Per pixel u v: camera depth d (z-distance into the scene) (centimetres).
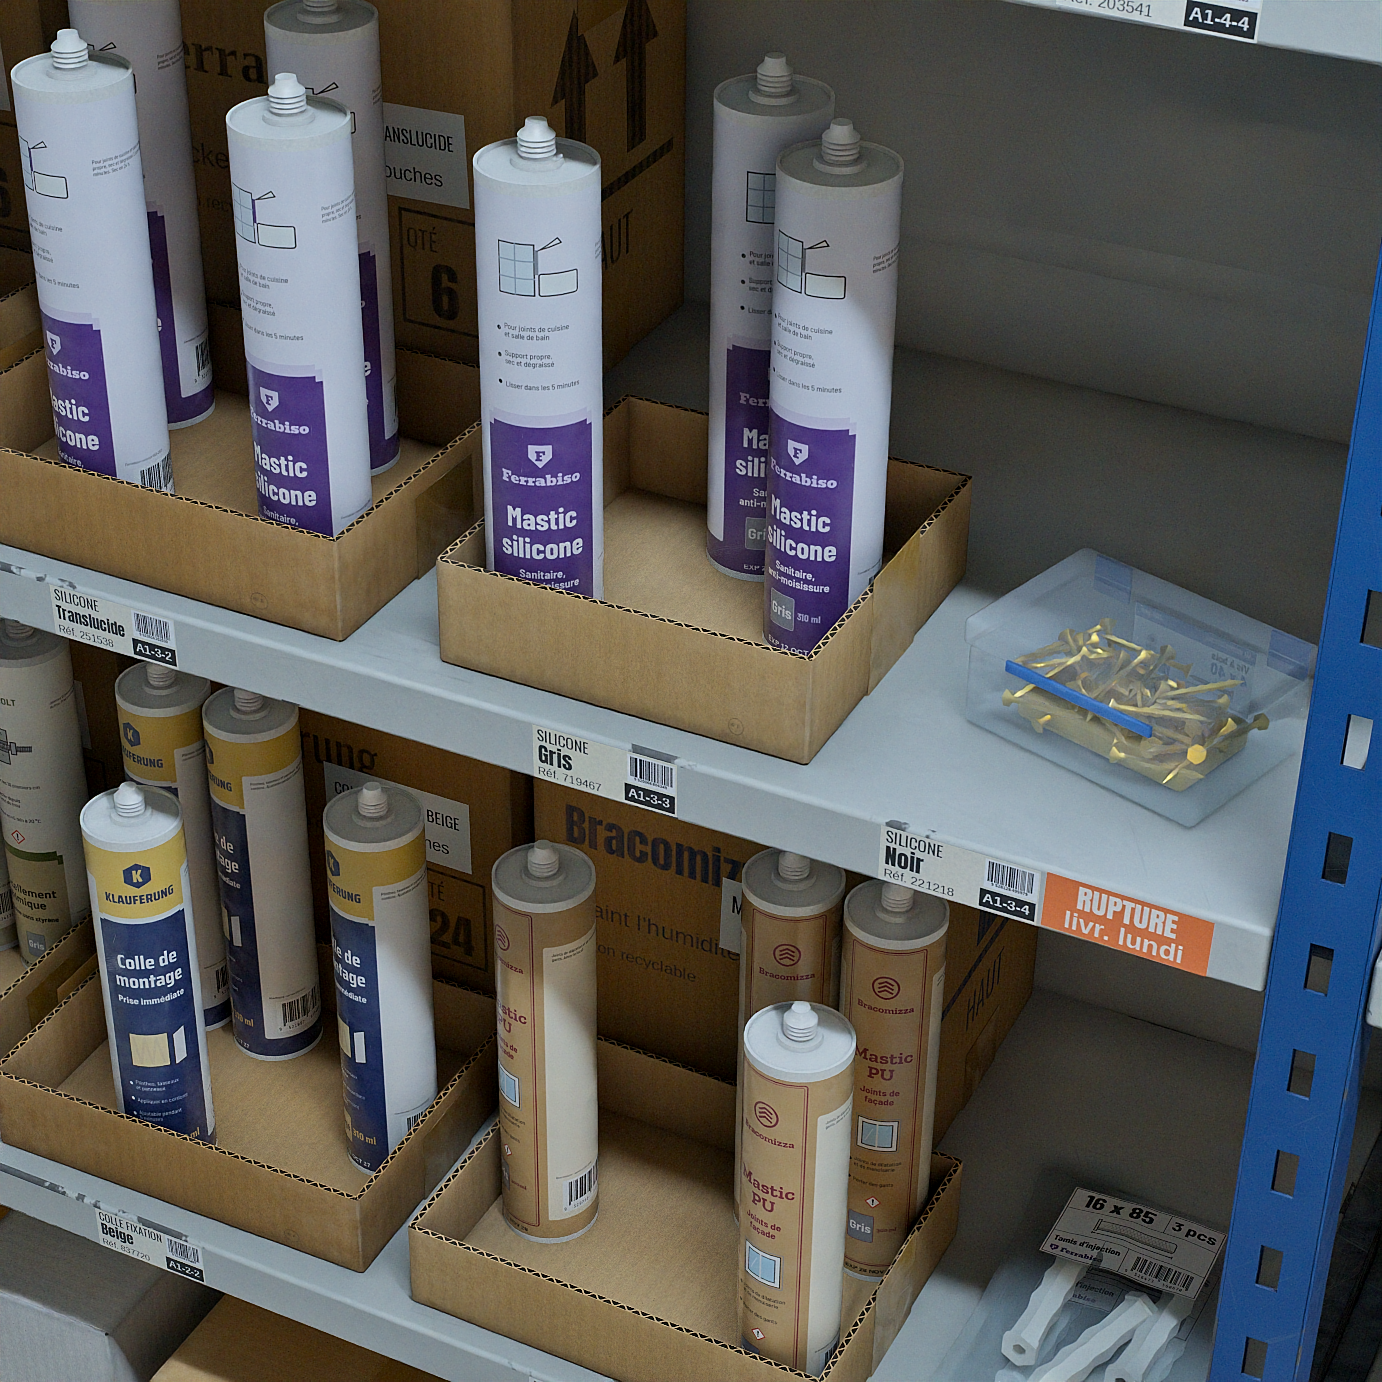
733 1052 149.2
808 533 114.9
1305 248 132.7
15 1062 148.6
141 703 146.0
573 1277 141.4
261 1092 152.9
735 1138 142.4
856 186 106.8
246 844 147.2
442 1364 139.5
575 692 116.6
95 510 123.2
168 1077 143.6
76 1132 146.5
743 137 113.5
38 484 124.1
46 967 155.4
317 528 119.6
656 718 115.2
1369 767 98.6
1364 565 94.9
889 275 109.8
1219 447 136.1
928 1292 141.3
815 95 114.9
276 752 144.7
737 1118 141.2
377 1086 143.9
